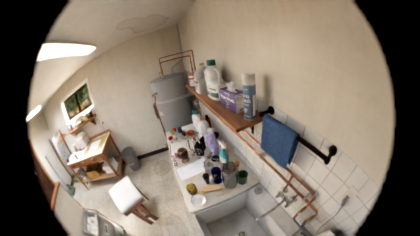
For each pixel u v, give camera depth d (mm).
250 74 550
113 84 1784
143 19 986
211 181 1004
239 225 832
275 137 518
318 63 280
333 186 265
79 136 1459
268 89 593
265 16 390
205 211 790
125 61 1730
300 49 329
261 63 568
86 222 404
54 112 952
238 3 475
